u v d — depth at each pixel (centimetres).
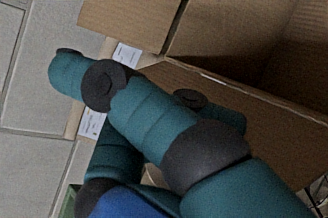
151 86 8.6
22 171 69.5
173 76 32.0
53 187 75.0
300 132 21.3
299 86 41.3
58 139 70.8
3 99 61.8
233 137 7.2
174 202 7.4
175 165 7.4
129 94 8.6
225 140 7.1
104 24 37.0
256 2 39.4
